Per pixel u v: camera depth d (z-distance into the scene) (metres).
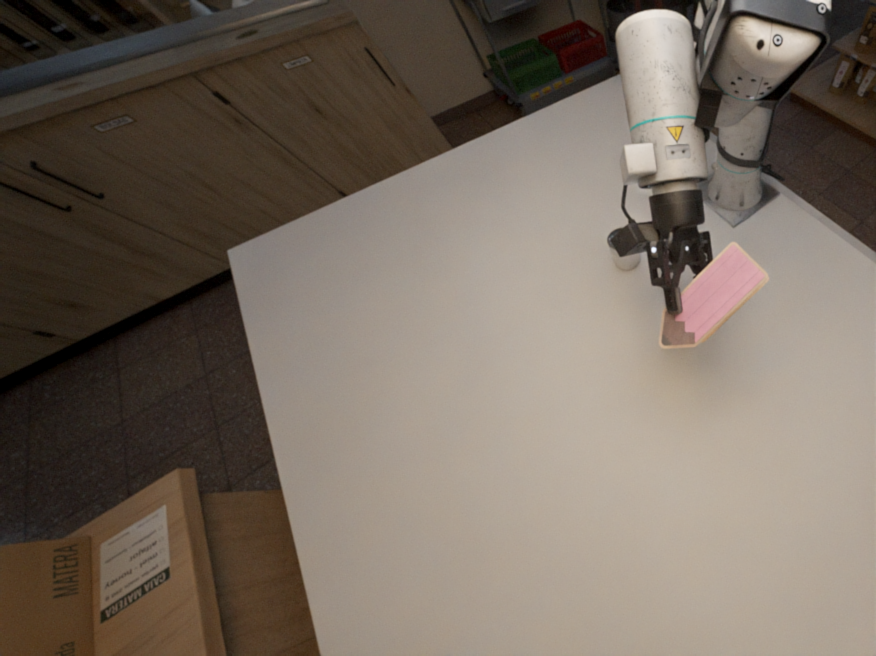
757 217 0.949
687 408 0.702
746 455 0.660
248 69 1.392
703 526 0.605
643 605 0.554
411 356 0.758
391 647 0.531
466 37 2.254
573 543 0.594
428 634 0.538
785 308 0.812
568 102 1.209
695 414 0.697
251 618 0.670
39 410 1.525
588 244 0.906
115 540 0.644
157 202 1.461
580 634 0.537
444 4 2.078
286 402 0.711
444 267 0.873
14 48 1.321
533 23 2.456
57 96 1.167
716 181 0.923
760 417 0.693
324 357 0.758
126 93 1.244
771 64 0.307
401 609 0.552
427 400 0.712
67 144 1.233
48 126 1.186
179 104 1.336
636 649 0.529
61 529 1.311
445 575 0.573
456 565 0.580
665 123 0.400
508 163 1.058
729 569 0.576
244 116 1.472
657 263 0.424
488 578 0.571
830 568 0.576
